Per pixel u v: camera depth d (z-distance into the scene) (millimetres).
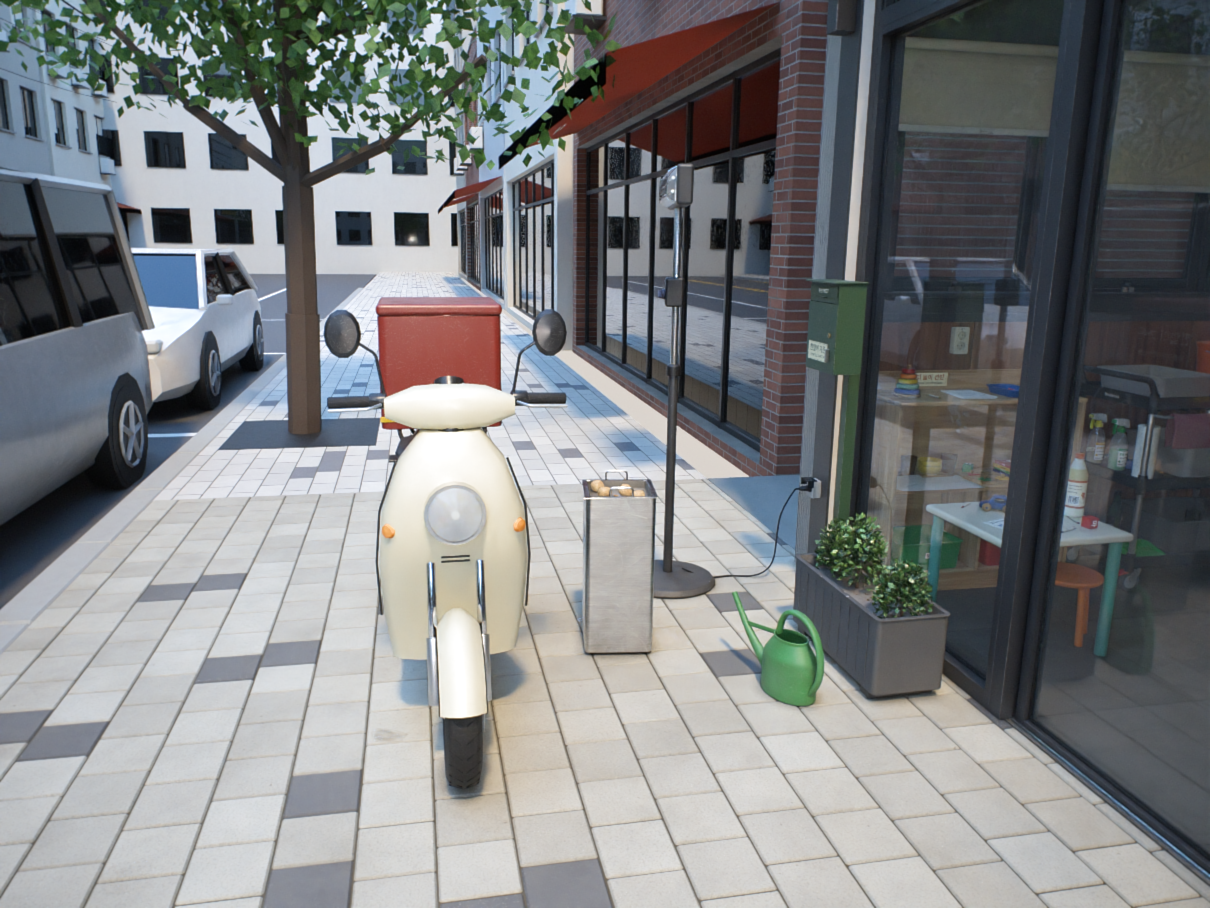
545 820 2400
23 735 2773
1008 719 2943
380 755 2691
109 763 2633
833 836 2350
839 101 3765
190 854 2256
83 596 3845
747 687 3132
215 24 5514
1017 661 2900
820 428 4044
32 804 2437
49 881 2148
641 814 2429
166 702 2987
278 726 2843
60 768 2604
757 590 4010
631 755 2708
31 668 3200
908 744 2788
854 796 2523
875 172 3634
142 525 4800
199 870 2192
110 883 2145
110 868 2196
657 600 3887
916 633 2998
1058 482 2712
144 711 2921
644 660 3324
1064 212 2588
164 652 3338
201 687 3083
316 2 6146
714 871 2213
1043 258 2659
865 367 3812
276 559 4319
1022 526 2793
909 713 2975
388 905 2086
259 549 4473
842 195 3766
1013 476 2826
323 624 3601
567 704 3002
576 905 2094
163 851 2259
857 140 3673
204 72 5935
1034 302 2704
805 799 2506
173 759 2655
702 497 5466
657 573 4063
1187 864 2260
